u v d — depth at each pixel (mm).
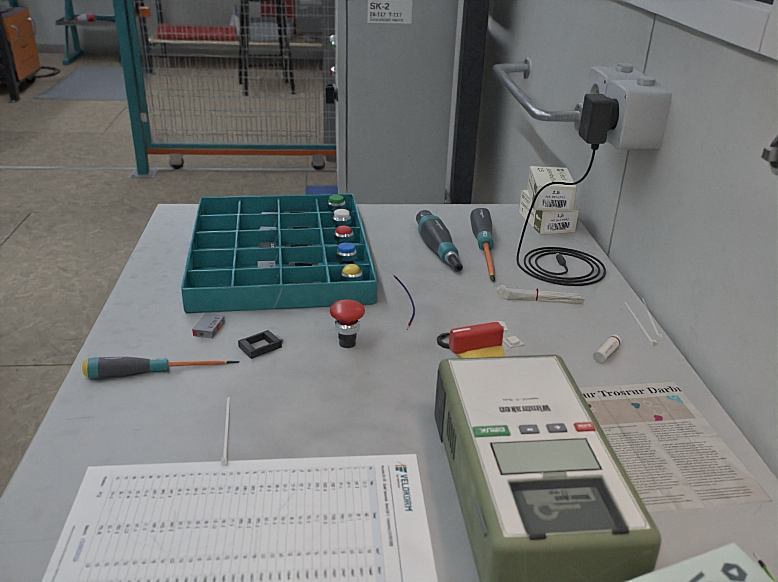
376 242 1102
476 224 1114
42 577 561
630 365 835
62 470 660
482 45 1659
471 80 1695
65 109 4798
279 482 654
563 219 1140
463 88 1702
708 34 818
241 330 874
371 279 961
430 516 625
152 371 790
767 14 698
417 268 1031
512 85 1380
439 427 704
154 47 6307
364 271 977
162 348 835
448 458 668
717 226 800
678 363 841
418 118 1784
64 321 2531
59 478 652
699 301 840
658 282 943
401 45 1699
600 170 1141
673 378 815
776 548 608
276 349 840
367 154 1817
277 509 626
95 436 701
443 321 906
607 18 1110
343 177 1844
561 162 1332
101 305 2632
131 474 658
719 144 795
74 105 4888
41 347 2389
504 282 1002
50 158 3969
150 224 1133
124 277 981
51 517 612
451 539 604
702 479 675
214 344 846
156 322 884
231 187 3686
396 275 1010
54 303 2635
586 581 532
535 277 1013
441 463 682
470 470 580
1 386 2202
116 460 673
